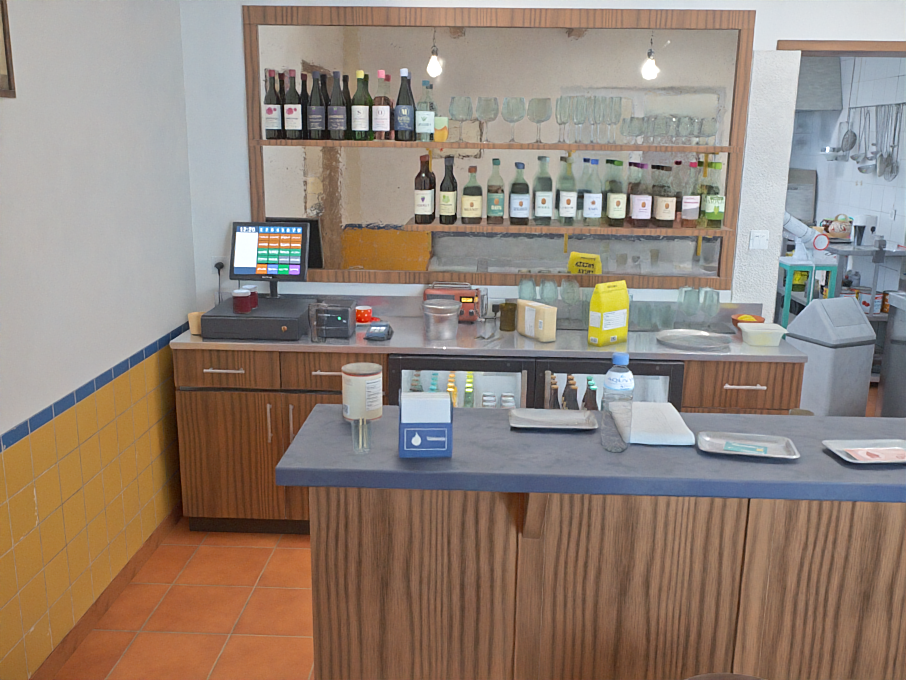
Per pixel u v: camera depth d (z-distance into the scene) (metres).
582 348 3.494
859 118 7.059
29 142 2.566
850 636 1.949
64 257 2.796
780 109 3.790
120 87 3.196
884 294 6.109
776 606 1.938
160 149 3.604
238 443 3.626
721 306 4.004
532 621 1.956
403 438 1.718
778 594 1.931
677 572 1.927
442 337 3.593
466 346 3.500
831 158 7.326
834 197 7.527
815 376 4.966
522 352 3.467
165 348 3.703
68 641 2.863
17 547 2.543
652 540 1.911
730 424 1.960
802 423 1.975
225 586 3.346
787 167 3.848
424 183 3.735
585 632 1.971
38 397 2.651
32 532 2.627
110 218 3.135
